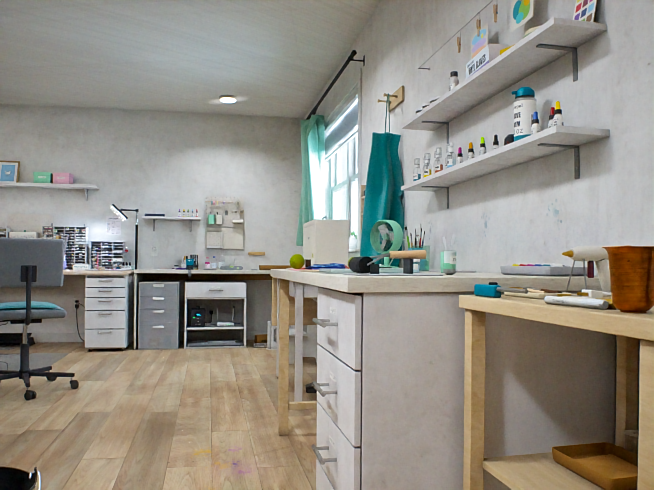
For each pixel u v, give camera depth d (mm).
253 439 2690
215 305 6155
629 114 1389
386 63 3371
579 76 1585
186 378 4105
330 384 1523
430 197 2678
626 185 1400
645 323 723
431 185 2431
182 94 5475
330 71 4804
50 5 3525
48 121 5860
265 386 3870
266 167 6298
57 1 3472
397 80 3169
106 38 4077
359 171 3916
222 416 3092
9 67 4660
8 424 2846
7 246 3348
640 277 791
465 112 2310
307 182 5095
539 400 1358
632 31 1375
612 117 1451
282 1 3504
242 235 6200
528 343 1355
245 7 3588
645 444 730
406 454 1290
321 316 1656
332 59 4517
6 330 5733
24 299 5775
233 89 5317
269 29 3934
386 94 3105
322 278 1534
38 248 3437
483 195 2156
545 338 1365
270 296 6274
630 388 1318
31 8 3562
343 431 1371
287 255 6321
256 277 6227
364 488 1269
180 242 6098
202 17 3736
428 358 1305
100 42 4151
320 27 3897
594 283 1384
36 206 5819
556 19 1437
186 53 4390
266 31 3969
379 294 1286
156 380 4019
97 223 5935
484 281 1326
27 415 3026
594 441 1386
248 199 6251
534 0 1809
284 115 6256
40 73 4825
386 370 1285
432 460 1301
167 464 2333
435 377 1307
